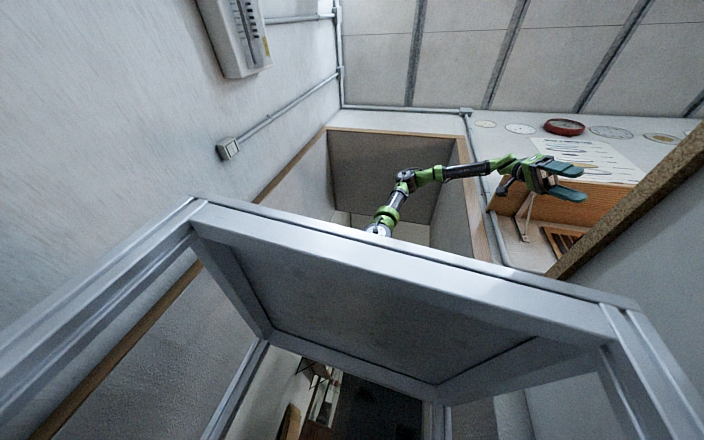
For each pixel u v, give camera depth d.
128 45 0.552
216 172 0.866
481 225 0.903
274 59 1.087
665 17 1.331
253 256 0.388
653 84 1.527
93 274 0.223
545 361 0.278
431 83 1.888
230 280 0.408
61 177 0.481
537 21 1.486
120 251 0.244
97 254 0.560
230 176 0.938
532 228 0.890
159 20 0.606
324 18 1.514
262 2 0.953
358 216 3.222
